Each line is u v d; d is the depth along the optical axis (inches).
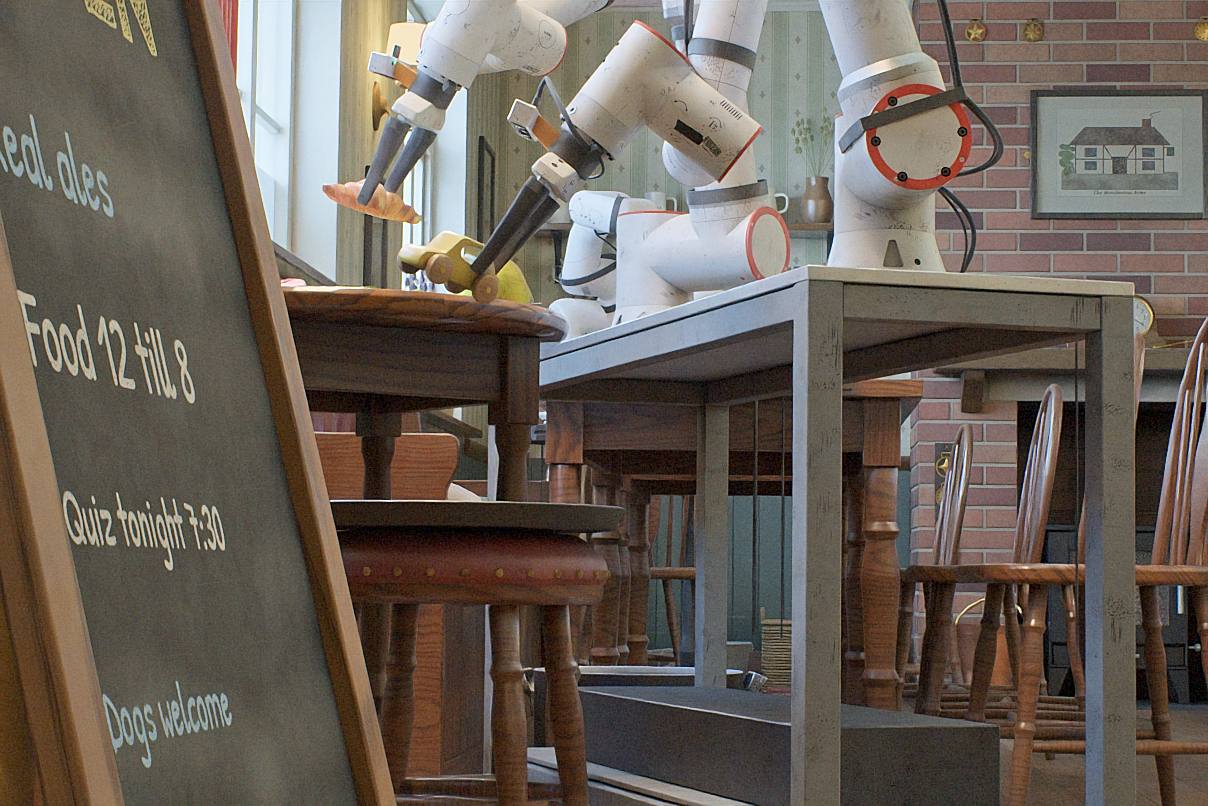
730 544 350.13
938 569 175.10
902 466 348.56
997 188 331.50
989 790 106.66
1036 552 222.52
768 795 107.90
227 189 63.09
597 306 232.39
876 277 99.03
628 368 123.71
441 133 319.59
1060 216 329.56
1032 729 151.31
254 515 58.42
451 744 171.76
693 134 103.72
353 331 111.53
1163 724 165.51
